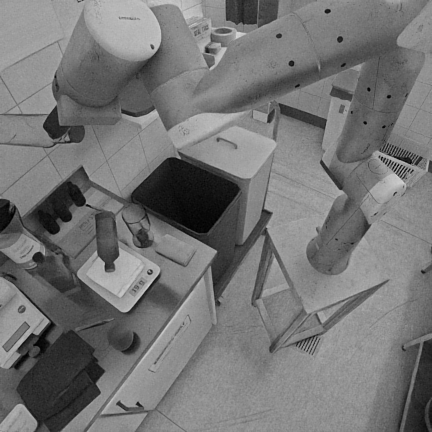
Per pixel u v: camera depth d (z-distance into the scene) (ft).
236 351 4.988
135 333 2.438
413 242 6.006
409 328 4.921
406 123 6.797
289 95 8.369
